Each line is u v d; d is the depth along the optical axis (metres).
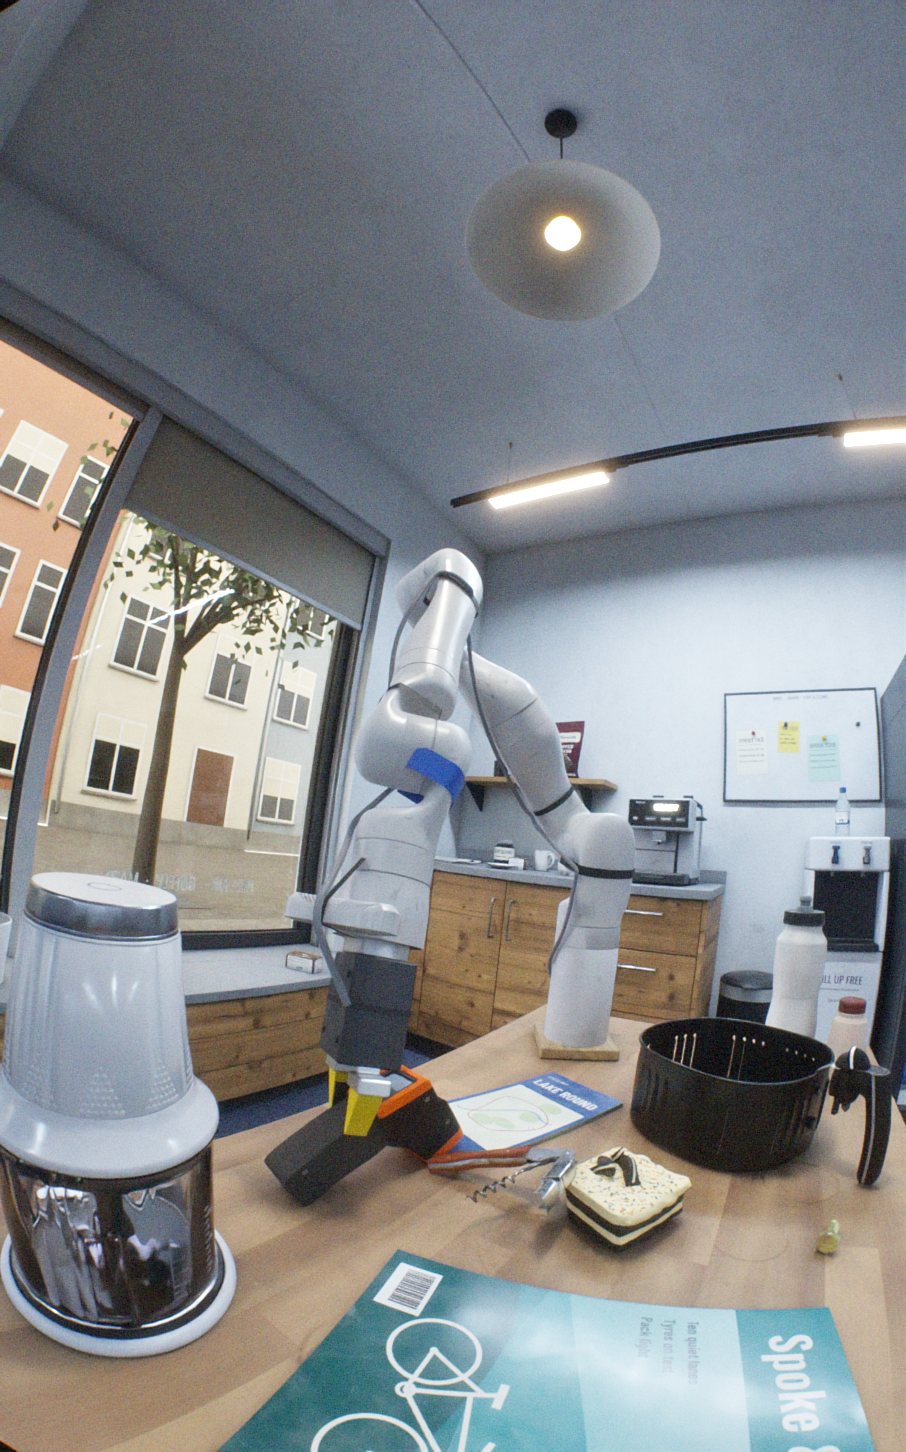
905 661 1.485
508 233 0.720
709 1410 0.103
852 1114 0.400
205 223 1.164
